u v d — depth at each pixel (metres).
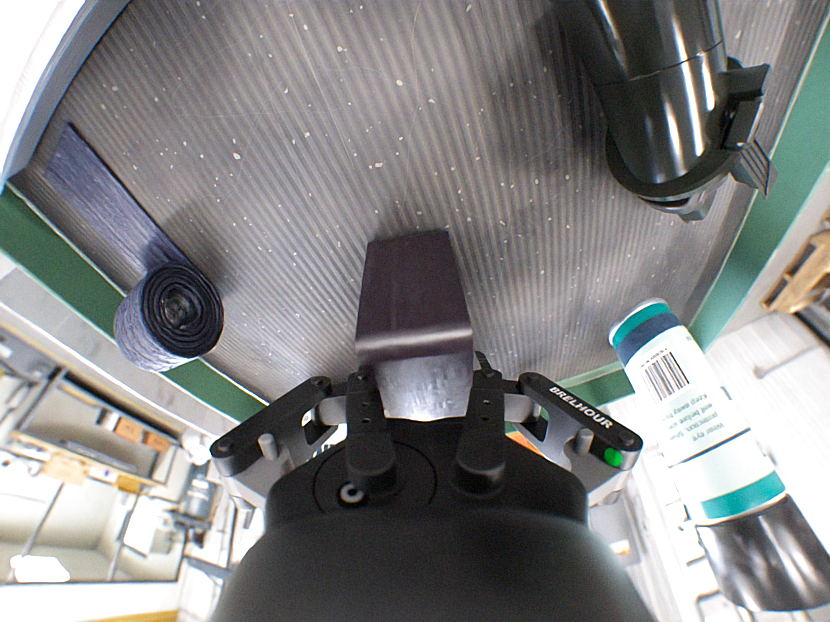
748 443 0.093
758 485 0.078
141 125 0.078
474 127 0.101
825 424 1.117
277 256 0.140
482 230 0.138
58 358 1.695
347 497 0.053
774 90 0.069
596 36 0.051
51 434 1.681
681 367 0.143
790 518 0.061
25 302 0.276
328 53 0.076
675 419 0.133
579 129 0.100
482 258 0.151
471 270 0.157
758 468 0.082
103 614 1.334
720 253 0.154
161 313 0.109
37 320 0.294
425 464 0.067
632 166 0.079
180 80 0.071
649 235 0.142
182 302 0.135
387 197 0.123
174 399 0.586
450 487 0.058
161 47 0.060
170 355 0.109
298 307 0.169
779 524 0.062
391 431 0.081
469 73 0.086
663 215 0.131
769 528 0.064
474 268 0.156
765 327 1.901
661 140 0.061
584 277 0.165
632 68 0.051
